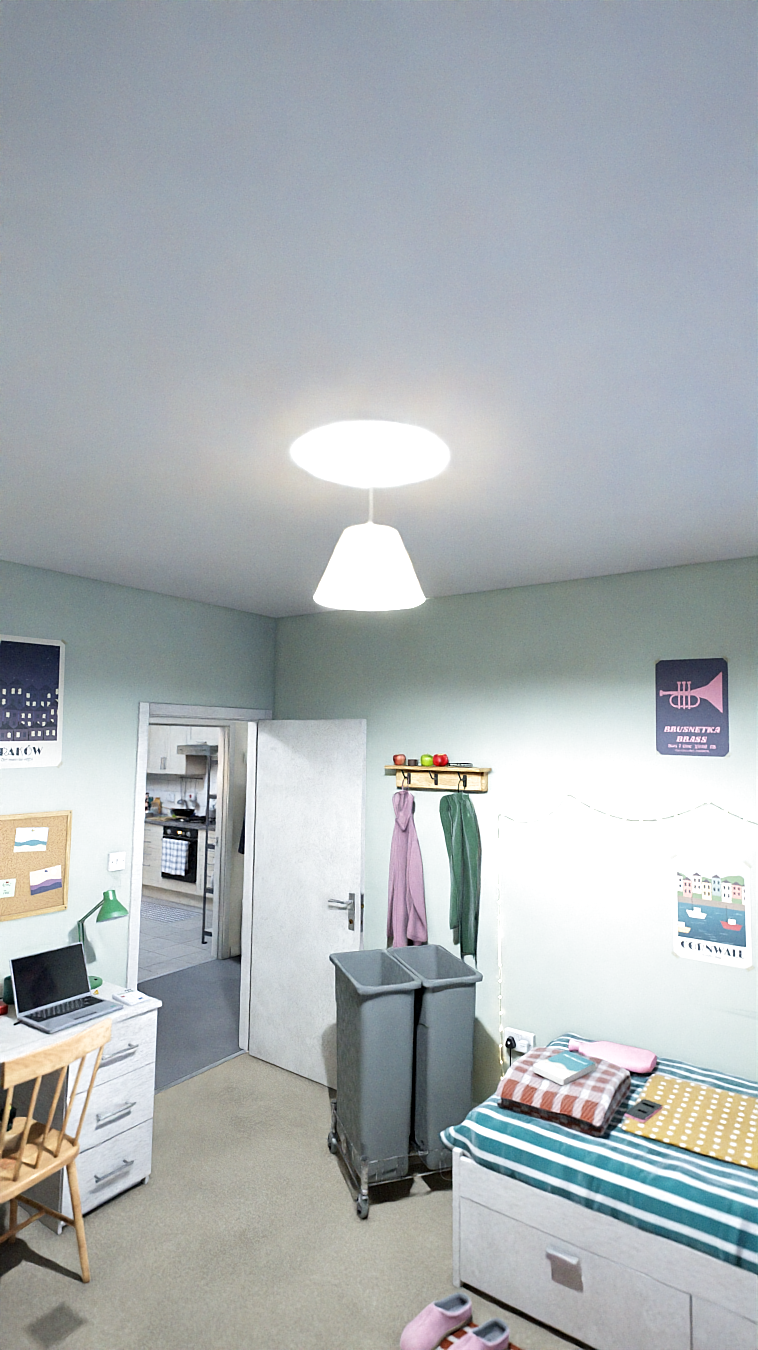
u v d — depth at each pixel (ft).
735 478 6.940
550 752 11.201
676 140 3.072
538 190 3.361
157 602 12.566
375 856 12.978
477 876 11.745
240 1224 8.904
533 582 11.475
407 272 3.958
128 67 2.764
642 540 9.068
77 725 11.209
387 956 10.713
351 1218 9.042
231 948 20.029
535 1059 8.780
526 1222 7.513
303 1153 10.469
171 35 2.636
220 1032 14.811
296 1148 10.596
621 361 4.851
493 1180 7.768
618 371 4.981
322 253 3.811
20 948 10.302
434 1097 9.517
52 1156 7.775
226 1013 15.854
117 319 4.427
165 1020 15.415
